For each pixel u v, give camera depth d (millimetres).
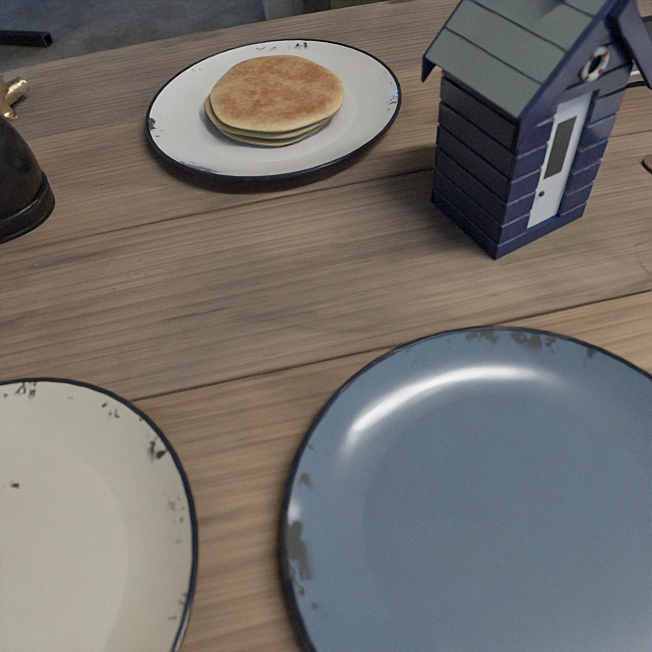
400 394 313
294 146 470
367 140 448
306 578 253
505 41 294
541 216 380
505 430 301
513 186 333
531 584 253
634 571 253
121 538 280
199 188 452
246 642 251
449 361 321
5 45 2406
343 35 594
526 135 292
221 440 315
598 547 261
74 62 607
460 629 244
